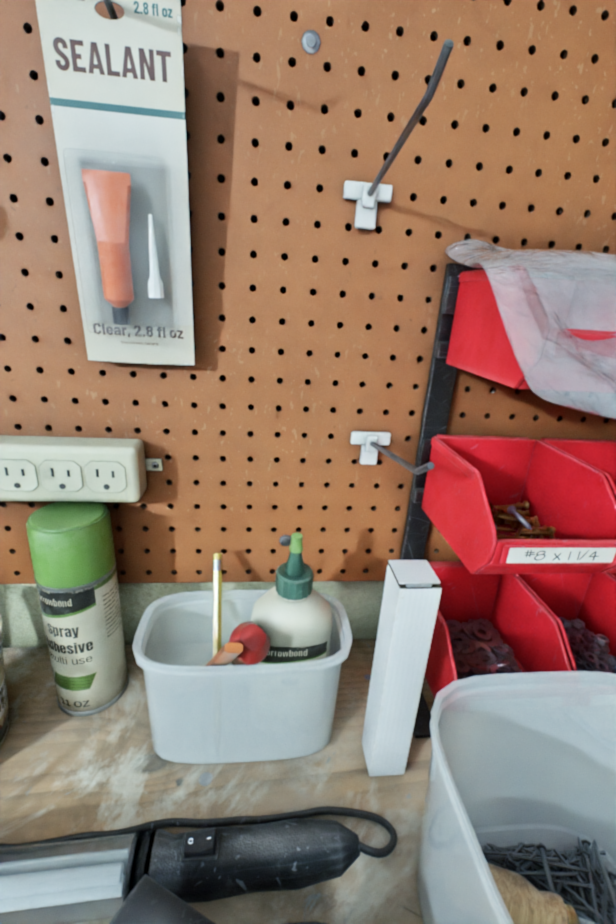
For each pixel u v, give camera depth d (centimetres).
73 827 32.3
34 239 32.9
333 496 43.0
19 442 35.8
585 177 35.1
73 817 33.0
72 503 38.6
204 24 29.4
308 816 33.7
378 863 31.4
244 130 31.8
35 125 30.5
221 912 28.4
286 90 31.2
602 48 32.2
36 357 35.8
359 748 39.5
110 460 36.1
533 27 31.3
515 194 35.1
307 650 36.5
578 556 30.4
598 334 24.9
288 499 42.7
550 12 31.1
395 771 37.2
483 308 31.5
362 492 43.2
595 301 34.1
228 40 29.9
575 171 34.9
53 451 35.5
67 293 34.4
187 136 33.5
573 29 31.6
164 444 39.5
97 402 37.6
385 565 46.6
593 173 35.1
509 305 28.2
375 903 29.3
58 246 33.2
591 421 42.9
